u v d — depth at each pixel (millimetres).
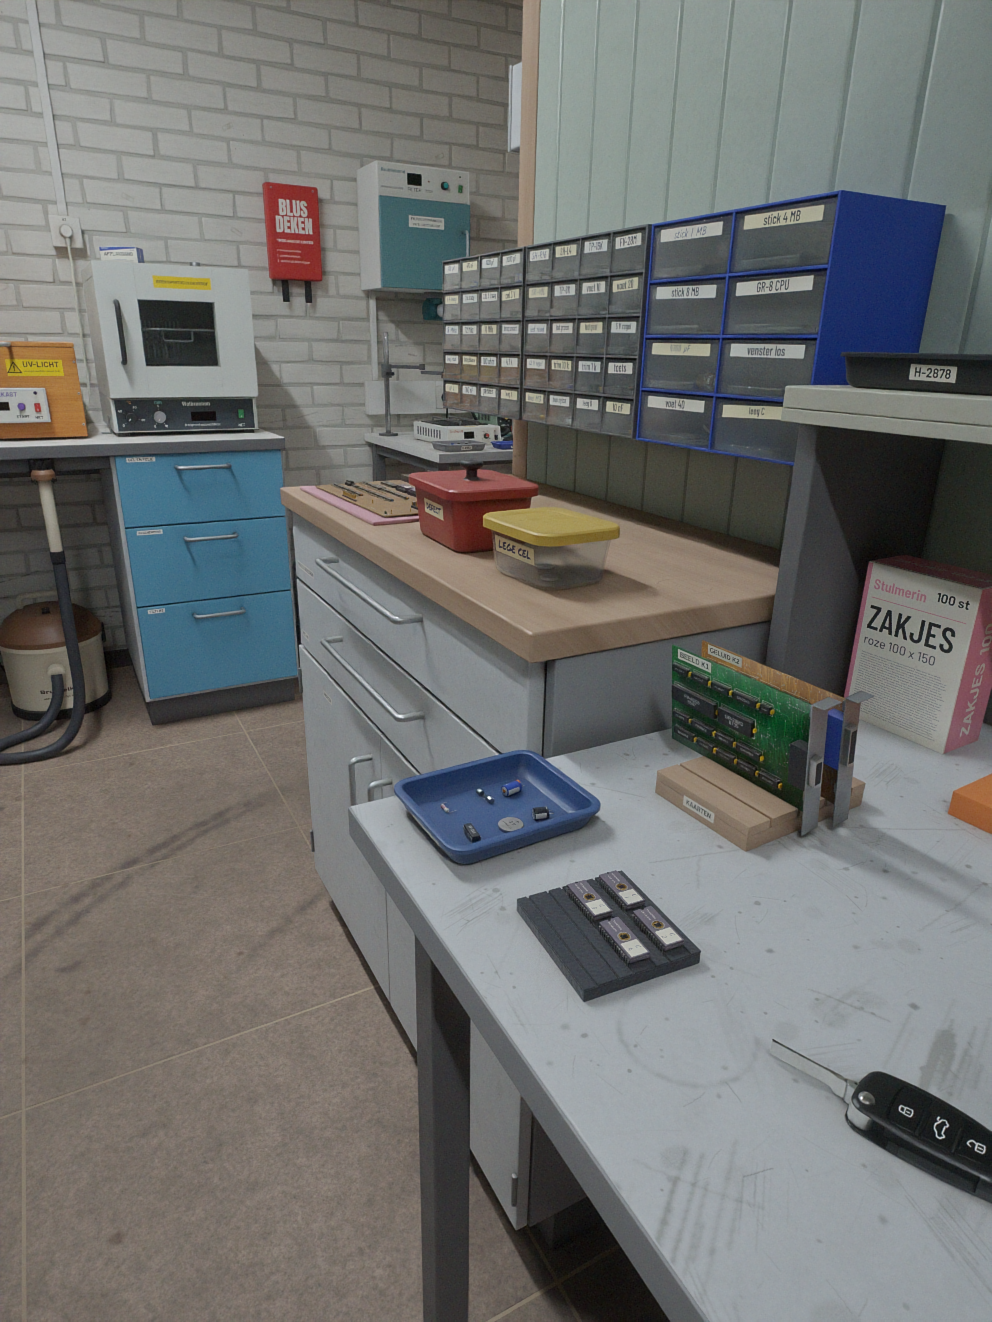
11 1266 1059
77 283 2577
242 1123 1259
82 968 1563
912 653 799
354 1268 1065
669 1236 356
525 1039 456
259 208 2746
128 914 1712
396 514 1186
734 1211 367
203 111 2587
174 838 1977
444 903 566
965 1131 393
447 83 2899
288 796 2169
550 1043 454
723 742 699
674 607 816
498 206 3127
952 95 796
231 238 2735
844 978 505
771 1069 440
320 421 3070
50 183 2463
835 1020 473
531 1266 1071
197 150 2611
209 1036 1416
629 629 787
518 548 872
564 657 762
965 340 823
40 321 2561
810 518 790
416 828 653
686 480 1213
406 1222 1122
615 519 1232
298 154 2752
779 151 979
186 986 1524
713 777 694
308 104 2716
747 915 560
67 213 2505
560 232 1390
